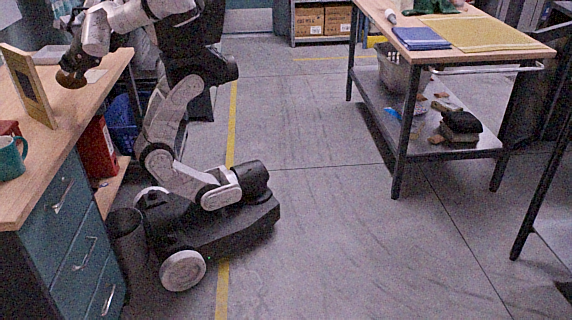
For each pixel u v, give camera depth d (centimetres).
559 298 179.1
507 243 206.6
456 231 214.0
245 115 323.4
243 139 293.0
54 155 116.7
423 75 274.6
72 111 139.3
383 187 245.4
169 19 102.3
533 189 242.5
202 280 189.0
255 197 207.9
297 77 385.8
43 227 111.1
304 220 222.0
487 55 187.5
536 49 192.3
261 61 421.5
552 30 227.0
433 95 281.3
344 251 203.1
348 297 180.5
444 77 382.7
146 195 207.4
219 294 182.4
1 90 154.2
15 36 187.9
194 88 160.1
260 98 348.8
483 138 233.6
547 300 178.3
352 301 178.8
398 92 283.1
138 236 185.6
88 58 116.9
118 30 106.8
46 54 185.1
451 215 224.3
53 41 222.8
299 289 184.3
